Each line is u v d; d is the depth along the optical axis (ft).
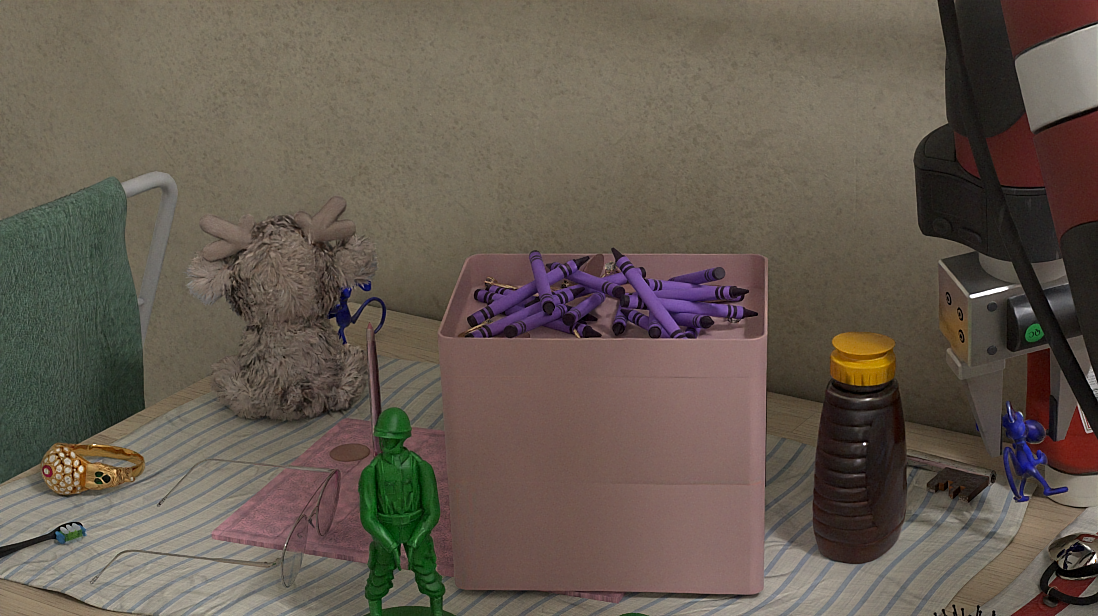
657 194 5.421
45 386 5.693
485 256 4.697
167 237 6.166
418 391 5.484
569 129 5.507
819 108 5.079
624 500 4.344
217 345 6.509
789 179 5.190
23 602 4.529
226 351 6.495
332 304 5.308
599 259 4.637
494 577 4.440
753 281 4.655
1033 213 3.990
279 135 6.080
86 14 6.353
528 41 5.488
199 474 5.074
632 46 5.316
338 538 4.712
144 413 5.429
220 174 6.262
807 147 5.133
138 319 5.933
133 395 5.989
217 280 5.237
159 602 4.494
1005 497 4.795
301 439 5.237
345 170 5.984
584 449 4.309
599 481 4.333
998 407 4.350
